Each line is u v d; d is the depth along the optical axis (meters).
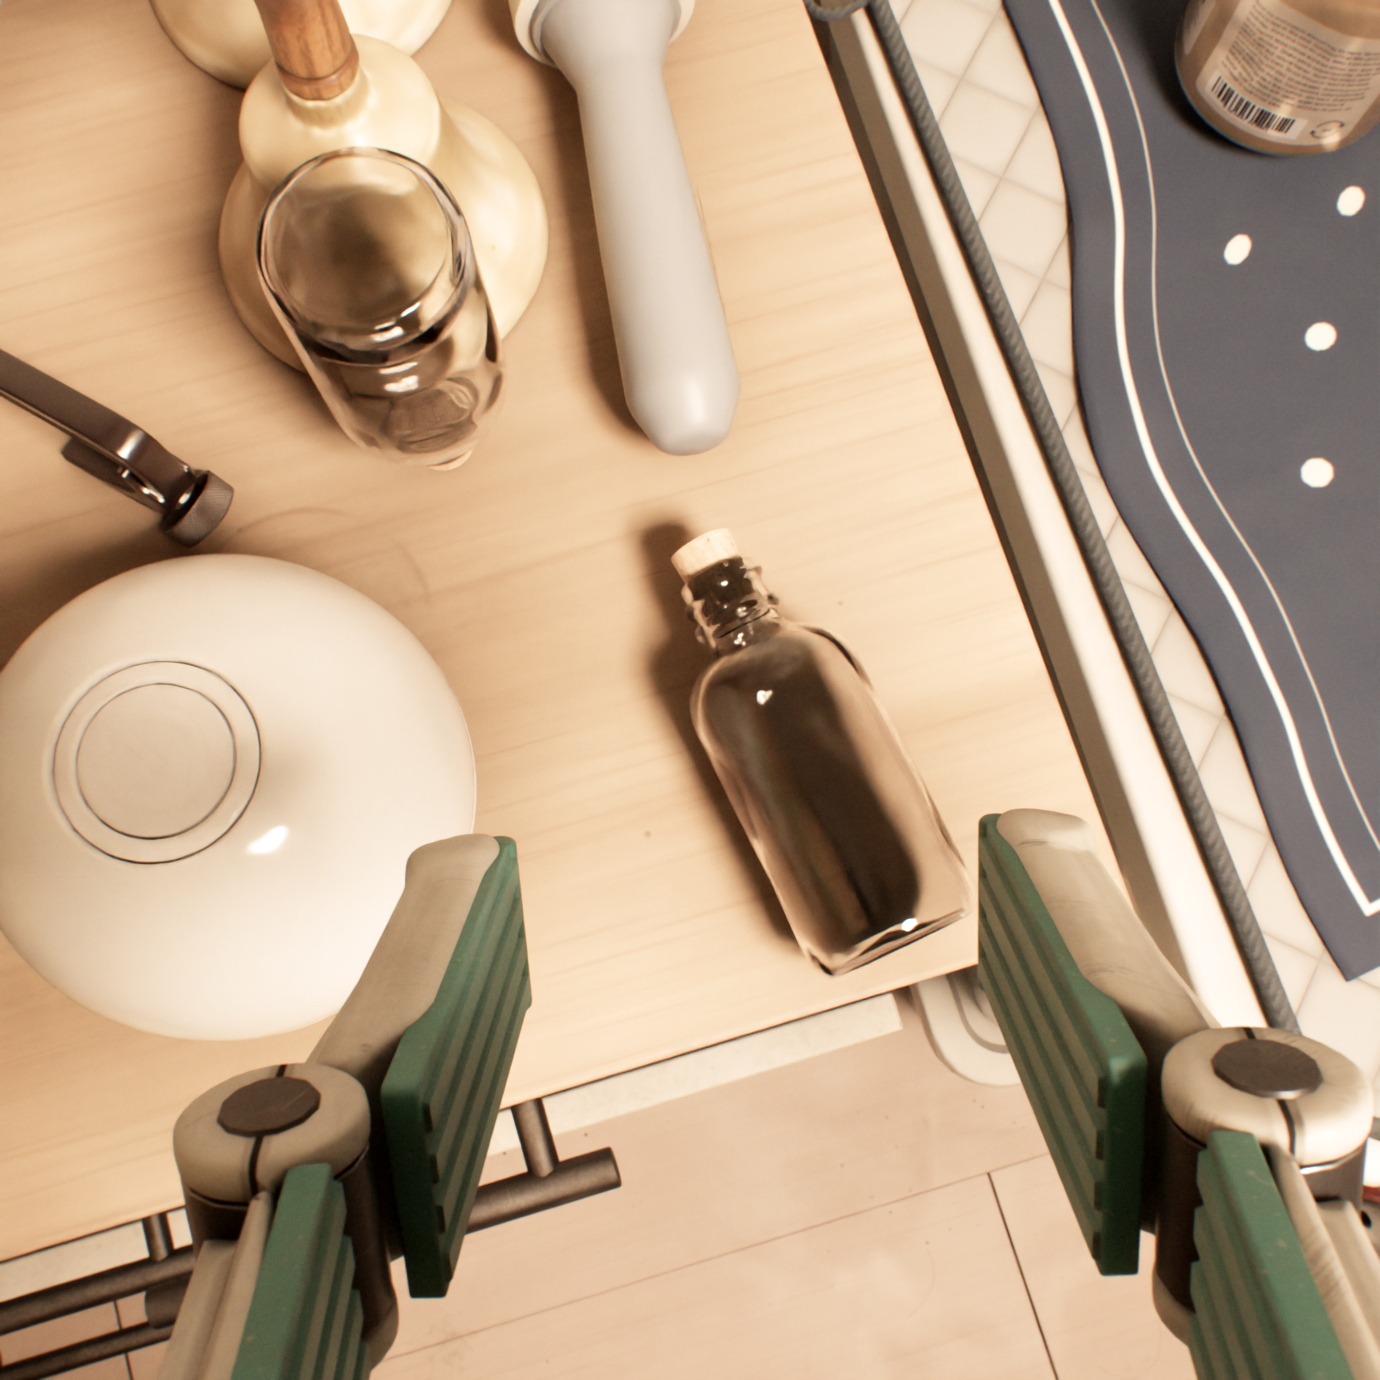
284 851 0.265
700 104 0.387
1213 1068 0.130
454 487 0.367
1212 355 0.436
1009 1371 1.091
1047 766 0.352
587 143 0.356
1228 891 0.406
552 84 0.389
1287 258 0.442
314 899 0.270
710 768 0.352
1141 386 0.432
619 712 0.355
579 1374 1.093
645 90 0.352
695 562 0.335
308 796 0.266
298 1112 0.131
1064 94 0.453
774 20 0.392
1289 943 0.404
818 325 0.375
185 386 0.373
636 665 0.357
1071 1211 1.113
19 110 0.388
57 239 0.381
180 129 0.387
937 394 0.371
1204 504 0.427
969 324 0.447
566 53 0.359
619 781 0.352
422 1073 0.139
